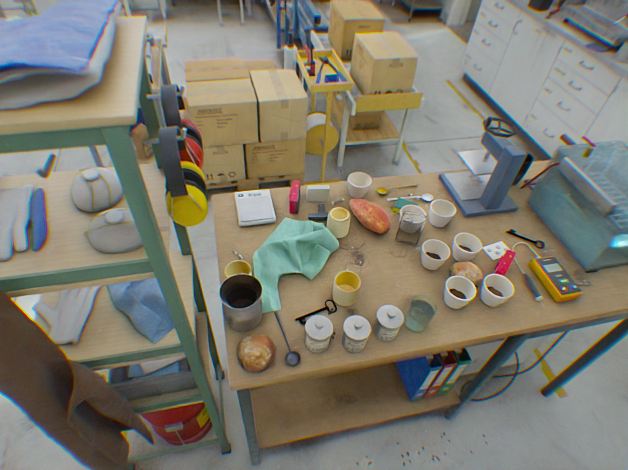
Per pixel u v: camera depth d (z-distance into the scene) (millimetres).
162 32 2931
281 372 1069
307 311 1200
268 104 2391
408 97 2624
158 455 1598
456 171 1701
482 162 1517
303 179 2882
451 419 1898
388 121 3142
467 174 1647
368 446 1799
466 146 3439
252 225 1424
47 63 515
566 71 2930
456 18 5259
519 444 1838
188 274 1230
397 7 5701
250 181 2782
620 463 1803
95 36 599
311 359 1099
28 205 898
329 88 2410
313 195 1502
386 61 2427
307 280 1277
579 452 1827
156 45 2594
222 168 2643
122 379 1302
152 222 709
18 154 3040
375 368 1815
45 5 5072
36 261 810
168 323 1110
